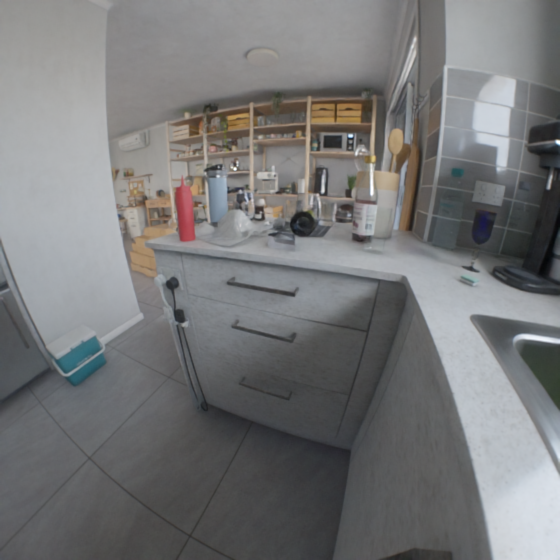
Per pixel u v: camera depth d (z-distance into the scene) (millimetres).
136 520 532
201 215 4298
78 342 1055
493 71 447
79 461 673
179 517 575
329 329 589
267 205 3714
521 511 72
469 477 107
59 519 444
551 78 368
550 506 66
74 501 522
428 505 162
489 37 401
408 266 498
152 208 4439
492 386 170
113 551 416
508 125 494
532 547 52
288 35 1421
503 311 301
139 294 2178
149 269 2581
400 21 1062
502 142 524
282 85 2472
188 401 1079
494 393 162
